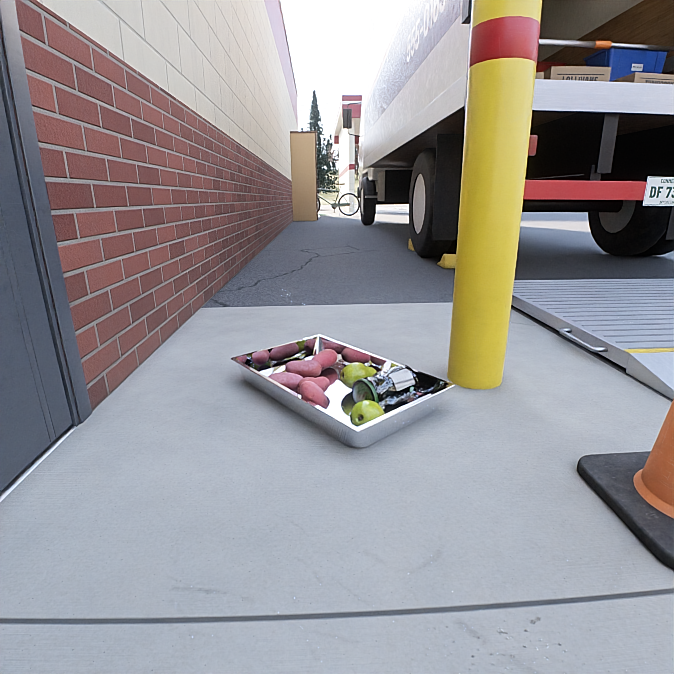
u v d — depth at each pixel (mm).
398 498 717
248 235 3443
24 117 780
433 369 1256
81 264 990
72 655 461
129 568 580
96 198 1062
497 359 1102
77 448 869
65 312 912
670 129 2649
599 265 3132
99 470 797
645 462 759
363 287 2420
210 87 2253
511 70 885
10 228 758
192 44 1919
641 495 673
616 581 545
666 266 3083
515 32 861
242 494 731
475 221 1004
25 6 782
